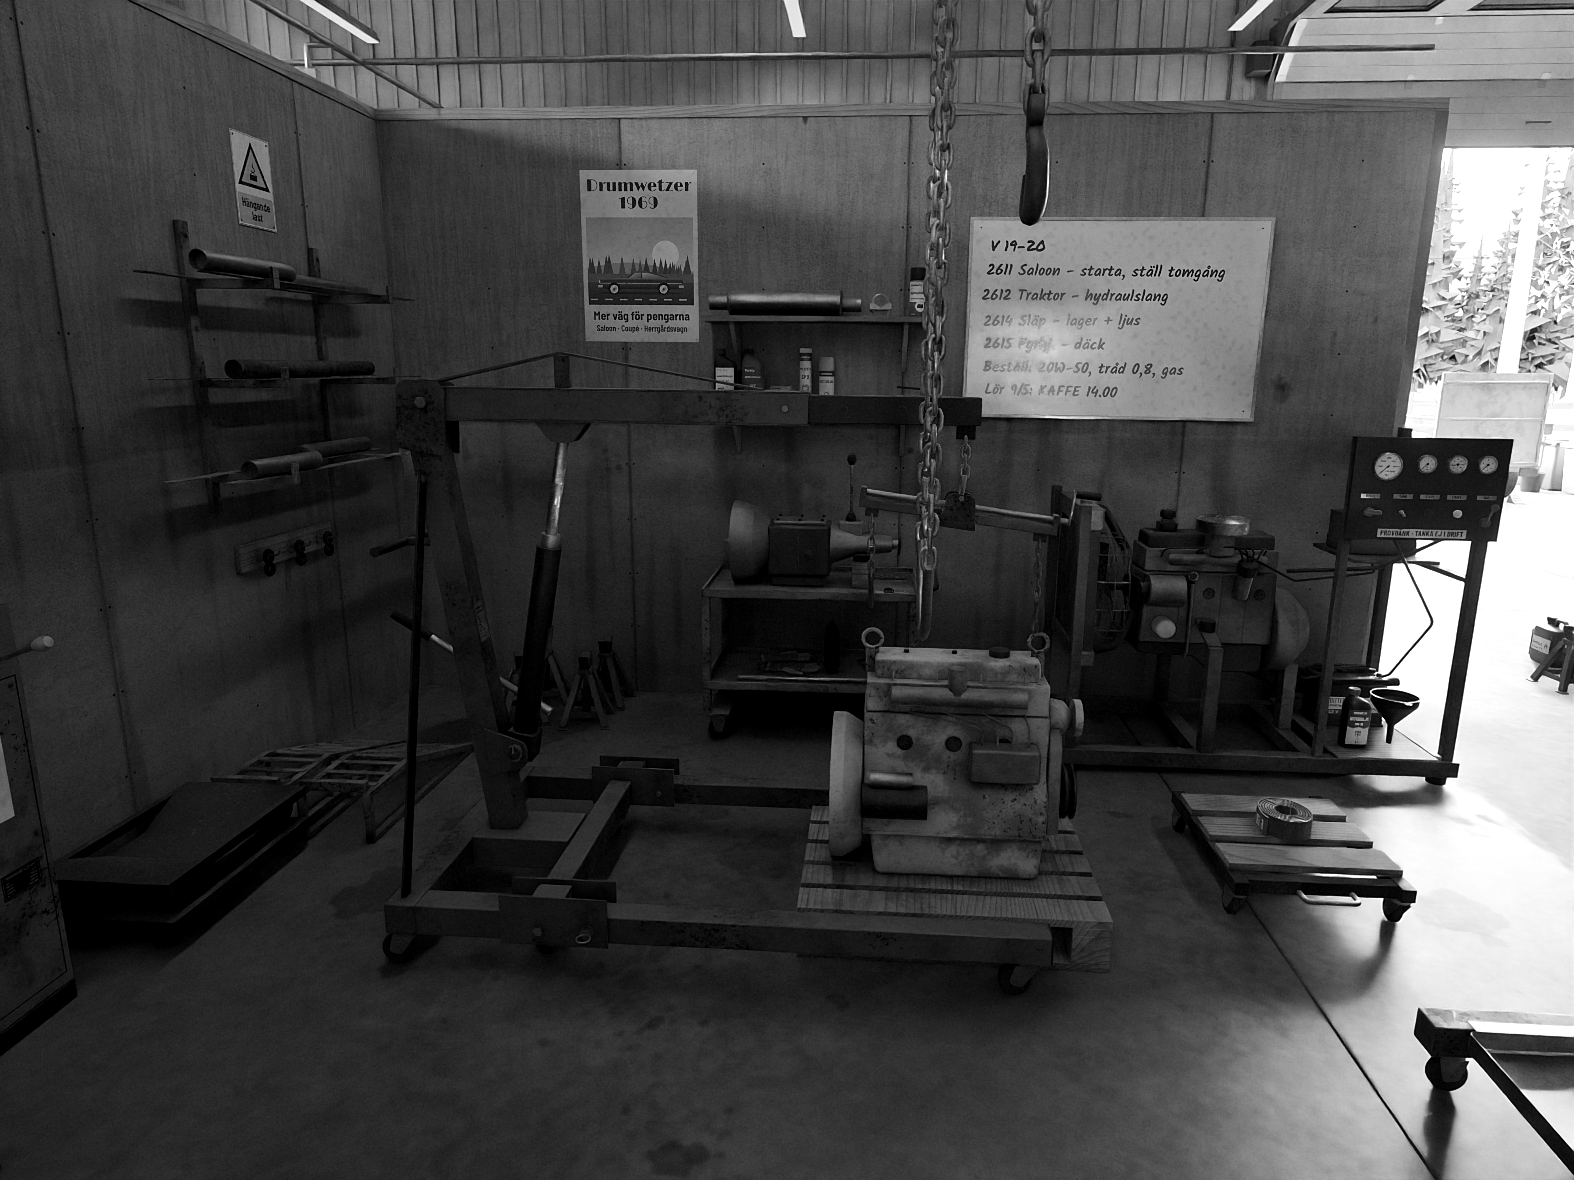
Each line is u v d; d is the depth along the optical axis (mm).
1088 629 3684
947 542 4347
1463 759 3887
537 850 2770
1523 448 10875
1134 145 3943
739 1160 1893
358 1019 2290
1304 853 2798
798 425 2510
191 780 3116
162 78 2918
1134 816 3366
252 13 9108
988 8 8647
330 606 3887
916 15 8702
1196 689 4408
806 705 4440
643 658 4570
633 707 4395
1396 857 3098
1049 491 4266
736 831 3232
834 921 2402
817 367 4224
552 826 2843
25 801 2204
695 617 4508
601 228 4164
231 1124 1972
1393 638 5643
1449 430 10891
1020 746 2564
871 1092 2074
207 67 3110
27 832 2211
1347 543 3487
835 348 4201
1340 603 3535
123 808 2835
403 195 4196
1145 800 3492
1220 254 3996
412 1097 2049
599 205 4144
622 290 4213
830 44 8804
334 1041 2215
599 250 4184
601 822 2893
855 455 3912
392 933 2497
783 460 4322
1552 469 12701
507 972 2472
